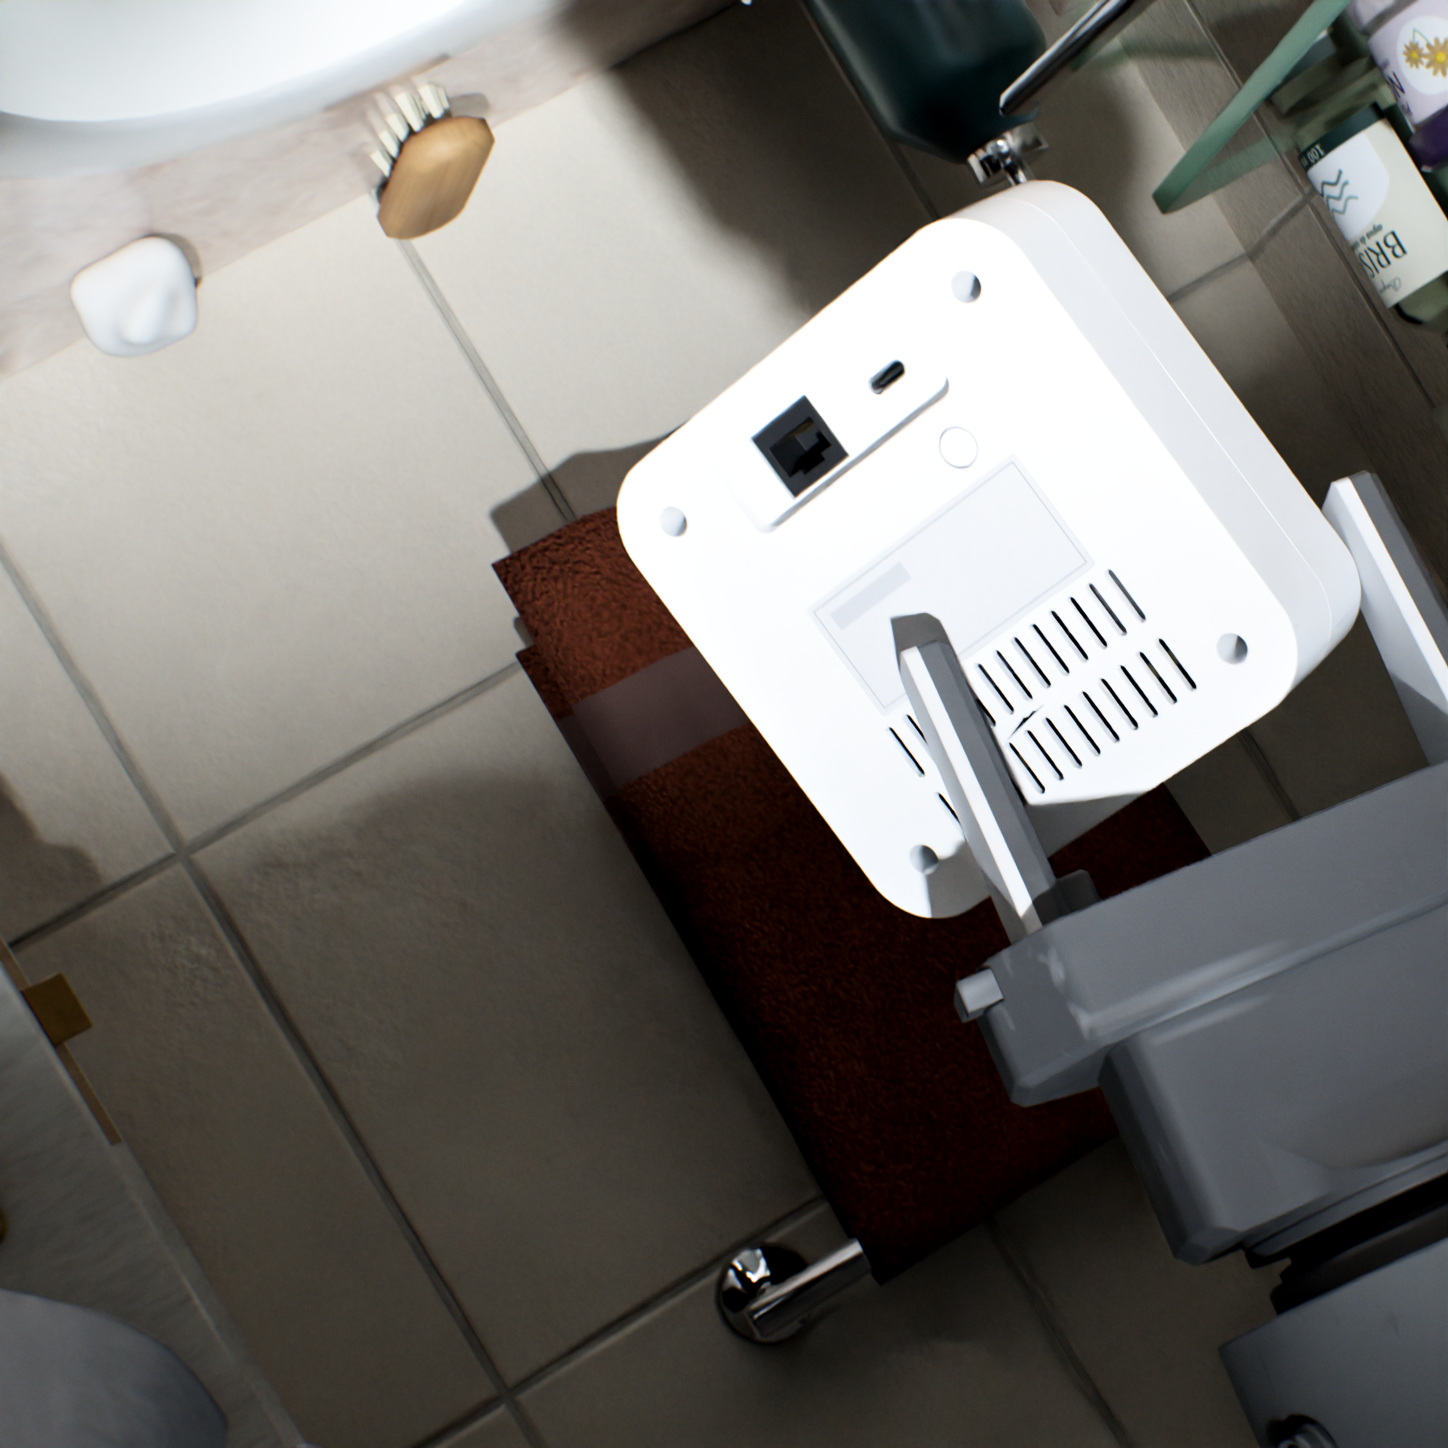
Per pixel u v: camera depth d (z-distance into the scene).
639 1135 1.262
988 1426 1.277
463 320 1.288
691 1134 1.266
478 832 1.263
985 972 0.565
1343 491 0.600
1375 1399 0.528
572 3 1.195
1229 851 0.561
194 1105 1.227
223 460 1.260
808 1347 1.265
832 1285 1.199
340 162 1.222
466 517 1.278
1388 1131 0.549
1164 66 1.334
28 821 1.227
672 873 1.192
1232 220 1.358
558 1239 1.250
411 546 1.272
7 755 1.228
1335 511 0.607
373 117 1.191
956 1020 1.213
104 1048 1.222
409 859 1.256
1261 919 0.558
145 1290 1.045
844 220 1.328
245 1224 1.225
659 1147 1.263
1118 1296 1.295
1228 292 1.361
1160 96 1.356
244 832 1.244
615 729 1.191
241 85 1.020
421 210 1.219
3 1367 0.086
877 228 1.331
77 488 1.247
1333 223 1.264
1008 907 0.579
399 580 1.269
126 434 1.254
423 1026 1.249
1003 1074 0.577
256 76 1.025
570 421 1.292
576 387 1.295
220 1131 1.228
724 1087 1.271
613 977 1.267
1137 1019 0.551
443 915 1.256
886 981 1.204
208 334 1.265
